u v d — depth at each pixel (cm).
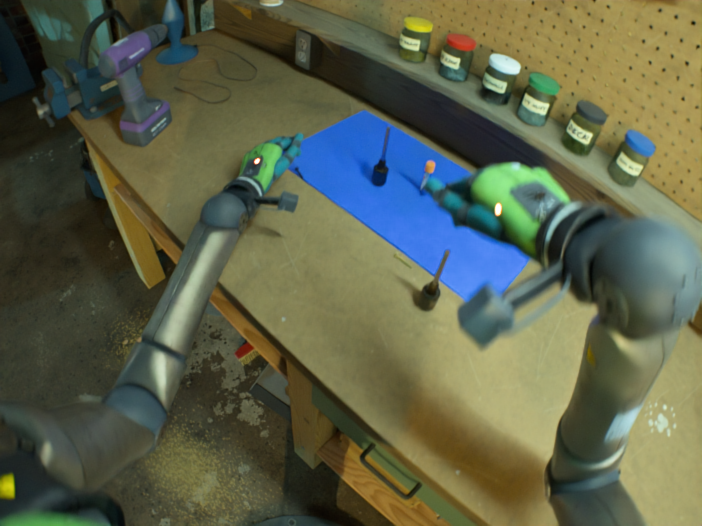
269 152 72.4
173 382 51.8
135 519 113.4
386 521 124.0
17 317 151.6
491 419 57.4
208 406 142.5
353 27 90.5
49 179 205.2
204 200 78.5
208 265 58.7
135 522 112.8
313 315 65.6
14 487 14.3
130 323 158.5
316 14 94.6
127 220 139.7
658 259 18.7
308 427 99.5
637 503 49.2
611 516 30.0
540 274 25.0
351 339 63.6
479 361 63.2
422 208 81.8
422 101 93.8
